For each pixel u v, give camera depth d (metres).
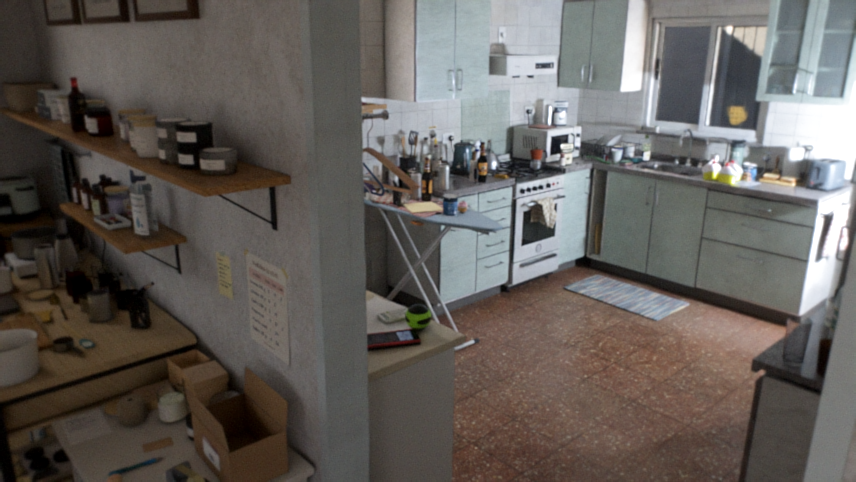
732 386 3.613
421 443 2.165
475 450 3.033
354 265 1.541
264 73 1.501
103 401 2.036
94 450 1.729
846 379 0.695
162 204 2.173
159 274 2.335
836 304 1.999
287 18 1.384
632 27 5.130
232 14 1.561
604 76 5.284
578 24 5.371
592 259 5.504
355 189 1.492
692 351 4.019
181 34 1.800
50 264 2.485
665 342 4.138
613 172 5.111
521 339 4.167
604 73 5.279
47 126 2.310
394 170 1.807
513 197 4.681
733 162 4.541
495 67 4.571
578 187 5.196
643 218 4.992
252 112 1.581
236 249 1.802
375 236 4.647
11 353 1.789
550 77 5.562
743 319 4.490
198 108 1.811
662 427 3.223
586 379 3.678
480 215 3.791
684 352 4.006
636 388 3.585
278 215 1.583
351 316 1.567
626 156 5.361
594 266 5.502
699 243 4.694
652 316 4.501
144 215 2.004
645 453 3.019
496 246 4.671
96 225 2.179
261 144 1.578
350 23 1.385
